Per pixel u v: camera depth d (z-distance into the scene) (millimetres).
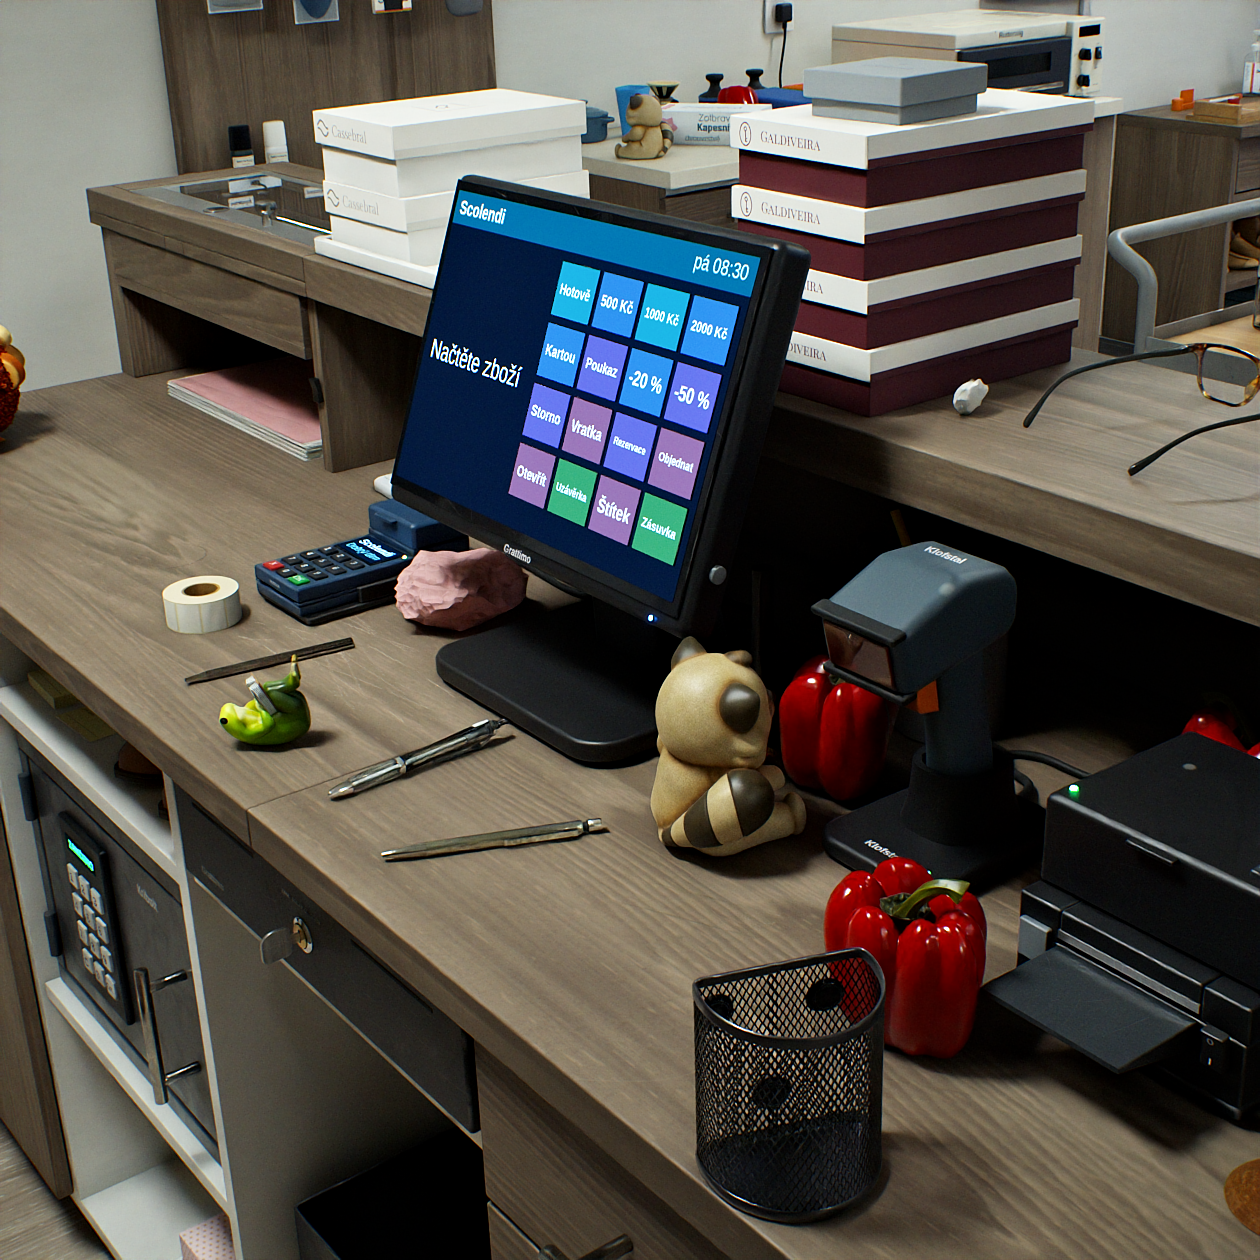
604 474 1188
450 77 3651
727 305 1106
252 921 1321
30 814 1824
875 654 1002
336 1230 1617
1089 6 4715
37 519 1726
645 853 1122
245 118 3416
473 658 1350
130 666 1406
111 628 1476
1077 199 1246
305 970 1261
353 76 3523
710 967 1007
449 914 1065
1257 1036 851
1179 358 2480
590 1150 960
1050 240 1246
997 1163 852
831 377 1210
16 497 1788
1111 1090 898
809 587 1508
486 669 1331
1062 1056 924
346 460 1828
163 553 1631
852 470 1183
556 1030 958
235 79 3382
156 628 1473
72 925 1839
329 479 1807
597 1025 961
